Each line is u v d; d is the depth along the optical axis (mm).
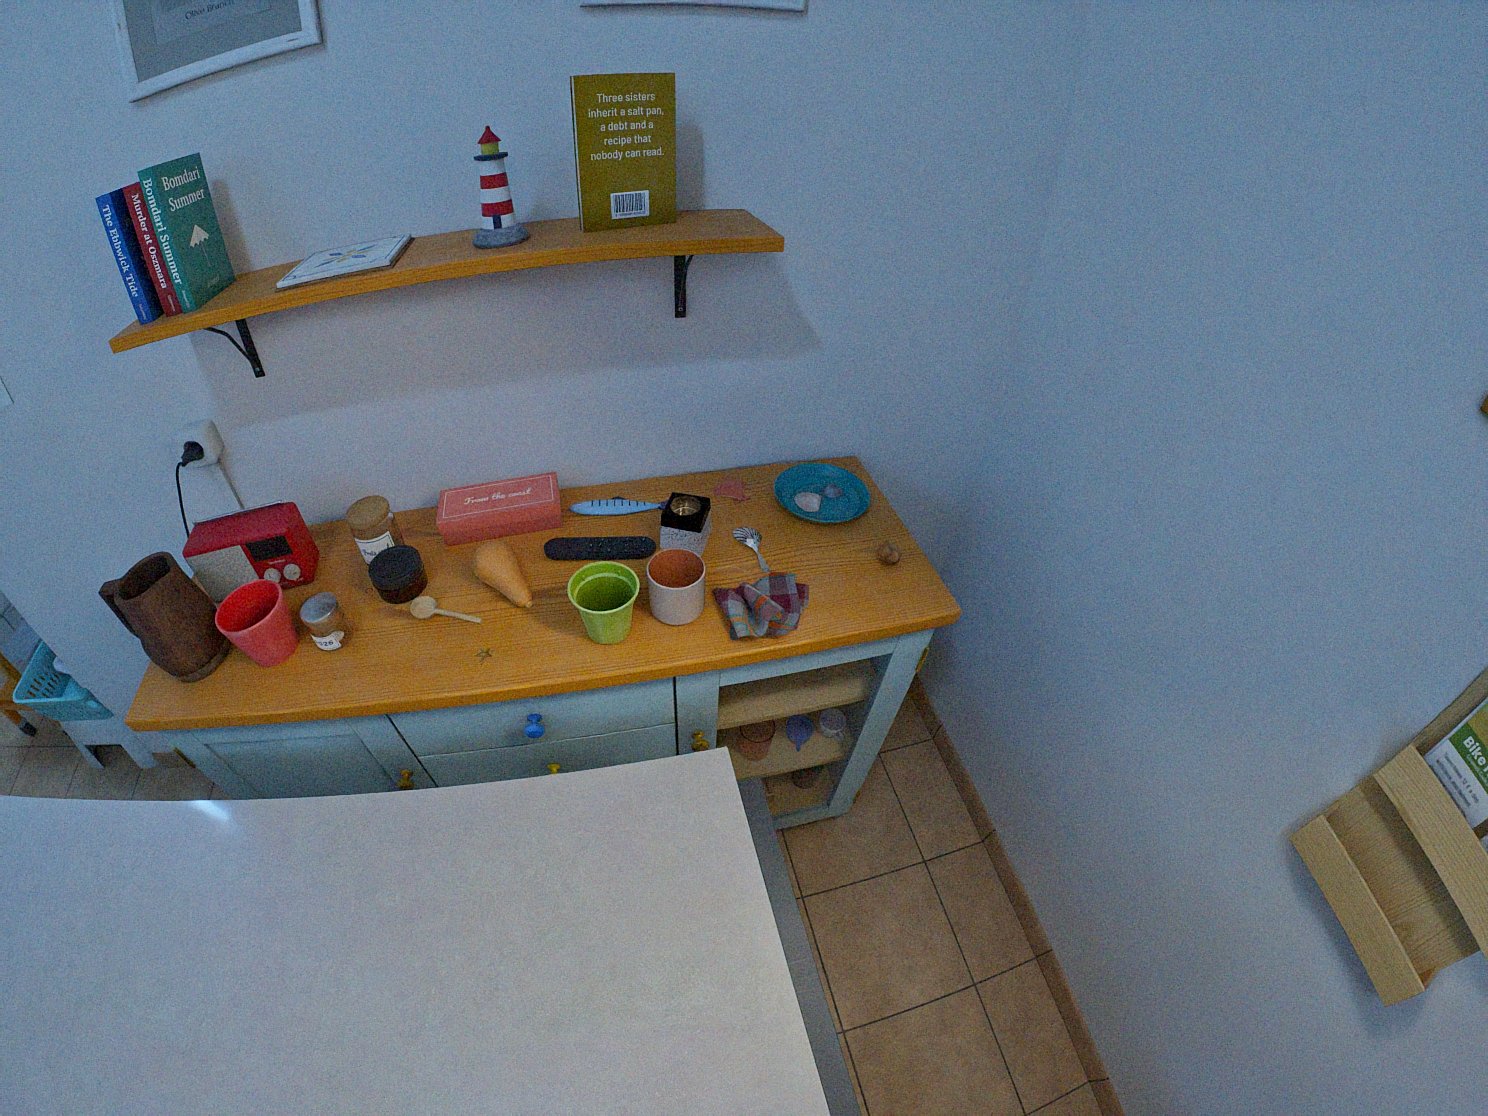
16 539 833
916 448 1206
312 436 906
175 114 534
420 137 664
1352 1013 383
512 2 579
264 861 592
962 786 1449
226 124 570
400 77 606
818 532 984
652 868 633
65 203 539
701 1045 484
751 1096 444
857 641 836
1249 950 581
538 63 639
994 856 1301
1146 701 843
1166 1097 663
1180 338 701
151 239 516
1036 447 1074
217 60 502
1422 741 375
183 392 787
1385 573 437
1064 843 1053
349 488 988
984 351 1078
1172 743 784
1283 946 524
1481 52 177
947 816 1417
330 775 856
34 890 475
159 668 725
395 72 600
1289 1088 433
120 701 1198
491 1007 502
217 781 810
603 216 699
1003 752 1274
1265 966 546
